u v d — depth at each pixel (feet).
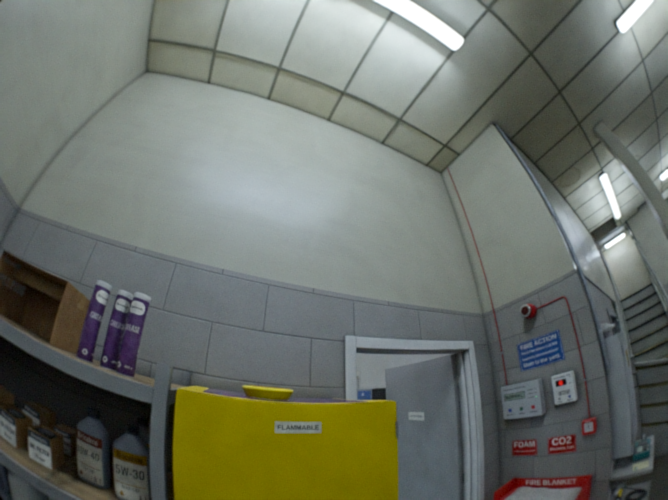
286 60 5.204
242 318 3.268
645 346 6.093
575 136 6.325
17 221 1.669
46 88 1.488
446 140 7.383
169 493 1.234
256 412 1.584
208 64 4.944
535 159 7.597
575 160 7.255
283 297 3.723
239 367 2.913
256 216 4.193
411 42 4.792
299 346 3.454
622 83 3.799
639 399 3.755
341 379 3.469
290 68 5.411
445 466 4.038
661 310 6.209
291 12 4.093
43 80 1.322
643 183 4.003
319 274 4.223
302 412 1.739
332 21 4.372
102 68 2.759
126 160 3.348
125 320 1.687
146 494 0.928
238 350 3.022
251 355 3.072
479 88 5.669
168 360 2.488
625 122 4.986
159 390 1.312
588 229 11.328
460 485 3.494
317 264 4.303
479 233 6.540
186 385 2.431
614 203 8.561
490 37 4.295
